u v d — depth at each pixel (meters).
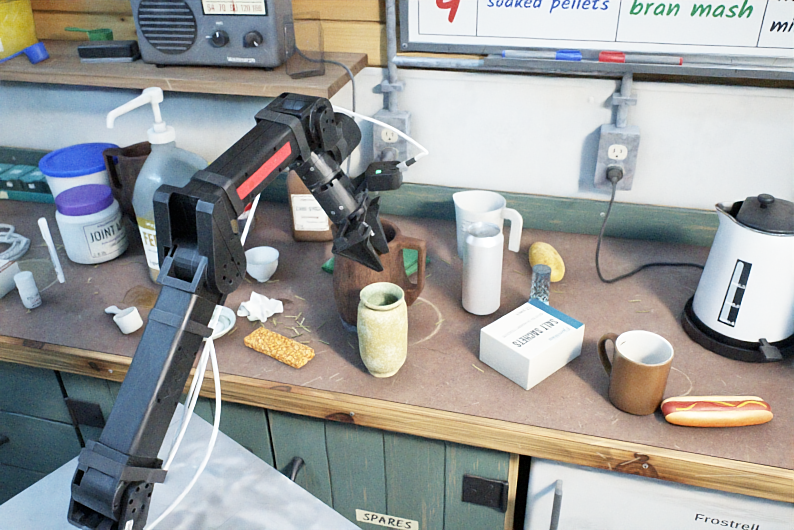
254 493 0.888
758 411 0.965
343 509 1.220
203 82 1.278
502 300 1.266
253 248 1.351
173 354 0.775
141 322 1.211
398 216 1.558
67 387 1.256
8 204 1.668
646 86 1.293
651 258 1.375
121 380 1.167
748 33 1.198
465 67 1.345
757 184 1.332
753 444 0.955
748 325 1.083
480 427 1.003
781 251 1.024
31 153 1.760
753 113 1.270
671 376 1.078
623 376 0.985
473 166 1.470
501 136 1.420
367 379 1.092
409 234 1.486
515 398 1.046
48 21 1.574
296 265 1.391
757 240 1.031
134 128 1.654
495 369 1.101
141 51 1.334
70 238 1.383
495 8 1.289
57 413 1.305
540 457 1.001
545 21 1.277
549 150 1.408
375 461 1.135
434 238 1.468
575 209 1.442
